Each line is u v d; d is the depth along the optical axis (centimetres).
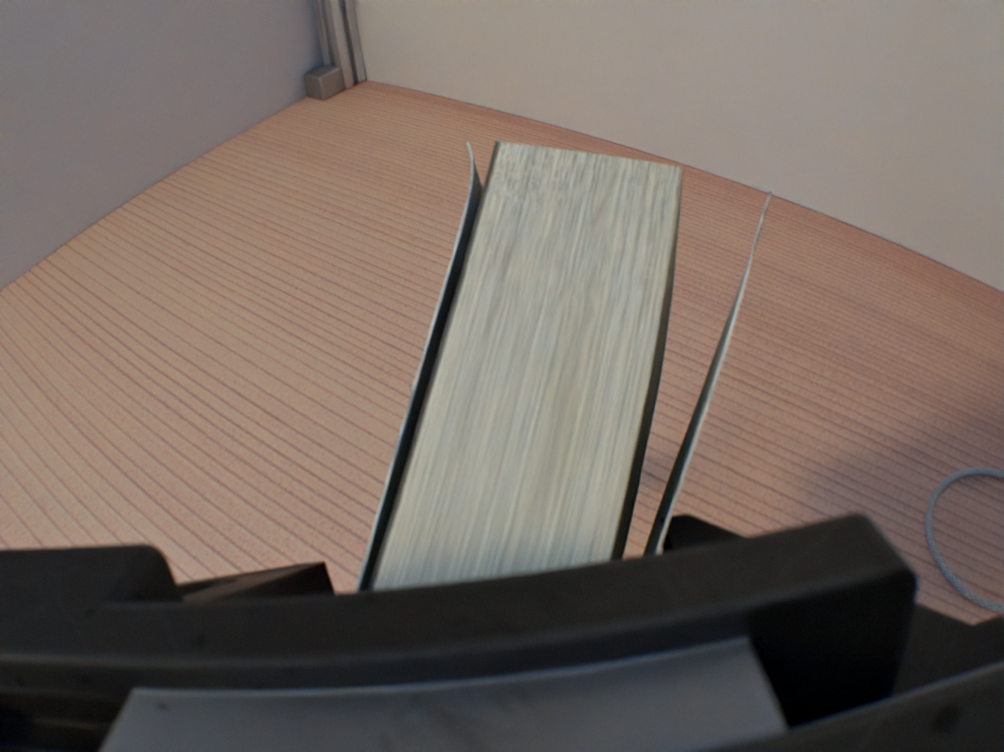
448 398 9.5
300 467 46.4
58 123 63.4
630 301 9.8
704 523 9.2
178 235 68.6
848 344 50.9
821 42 52.7
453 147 76.4
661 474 44.0
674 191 10.5
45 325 60.1
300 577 8.7
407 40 83.9
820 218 63.1
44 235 67.7
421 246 63.2
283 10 80.9
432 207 67.7
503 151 11.3
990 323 51.4
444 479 9.1
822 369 49.3
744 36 57.3
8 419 51.4
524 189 10.9
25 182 63.1
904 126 52.2
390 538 8.8
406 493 9.1
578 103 74.5
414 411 9.8
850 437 44.6
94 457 47.9
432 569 8.6
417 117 82.8
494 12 73.1
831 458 43.6
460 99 85.1
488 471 9.0
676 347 52.0
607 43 67.2
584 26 67.5
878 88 51.8
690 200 66.0
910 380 47.7
